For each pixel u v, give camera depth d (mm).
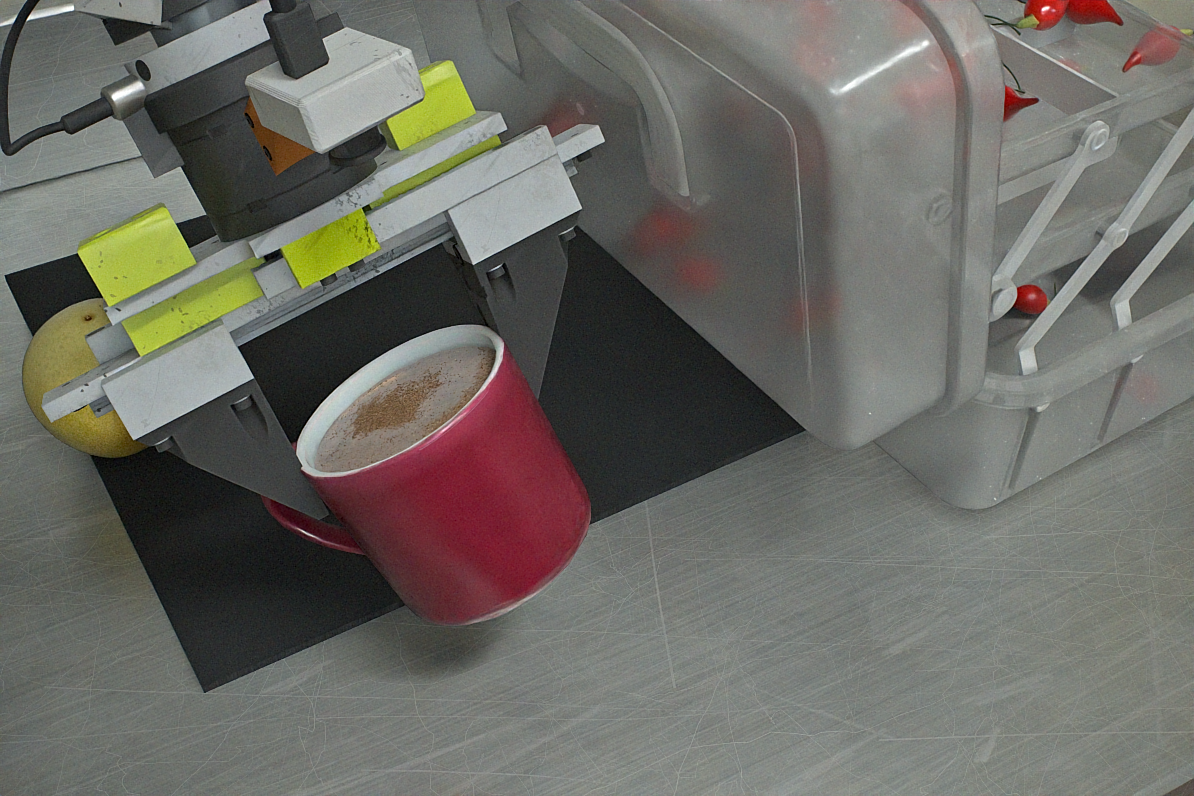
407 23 854
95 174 811
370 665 554
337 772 518
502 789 513
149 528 601
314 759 522
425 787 513
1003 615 574
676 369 681
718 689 546
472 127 461
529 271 484
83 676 549
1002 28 559
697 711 538
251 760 521
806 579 588
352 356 686
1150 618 574
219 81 423
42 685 546
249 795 510
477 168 463
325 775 517
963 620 572
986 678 551
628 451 638
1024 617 574
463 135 461
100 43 771
